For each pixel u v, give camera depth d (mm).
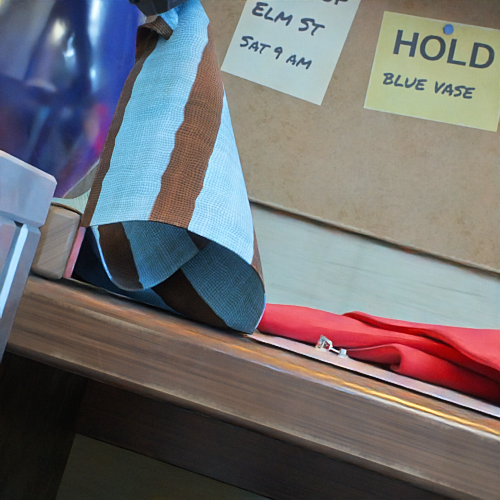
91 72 519
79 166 540
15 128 522
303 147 1008
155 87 453
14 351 403
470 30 993
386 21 1005
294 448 971
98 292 476
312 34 1014
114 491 1024
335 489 964
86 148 534
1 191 287
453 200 985
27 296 403
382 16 1006
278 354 418
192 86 449
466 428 377
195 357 392
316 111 1009
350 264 1008
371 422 381
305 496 967
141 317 398
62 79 514
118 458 1026
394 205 992
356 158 1000
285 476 971
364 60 1006
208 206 423
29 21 518
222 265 456
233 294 450
